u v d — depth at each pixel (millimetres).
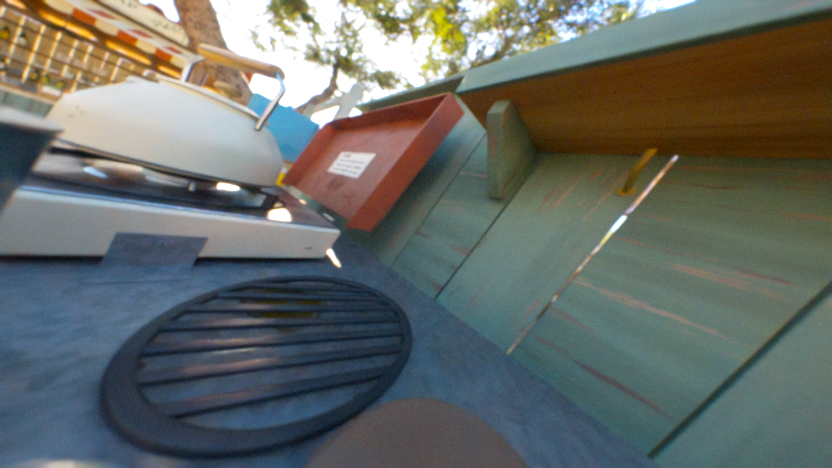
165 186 223
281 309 165
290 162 898
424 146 305
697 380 149
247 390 101
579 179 239
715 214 169
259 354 134
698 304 159
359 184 420
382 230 437
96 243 158
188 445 77
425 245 350
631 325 177
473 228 303
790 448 122
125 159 180
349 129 604
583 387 182
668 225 183
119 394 85
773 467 124
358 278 294
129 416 79
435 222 353
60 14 2922
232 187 349
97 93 173
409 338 178
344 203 423
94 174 197
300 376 129
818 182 145
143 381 92
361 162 458
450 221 334
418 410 81
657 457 149
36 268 146
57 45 3164
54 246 147
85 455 75
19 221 133
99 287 146
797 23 85
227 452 79
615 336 181
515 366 207
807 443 120
